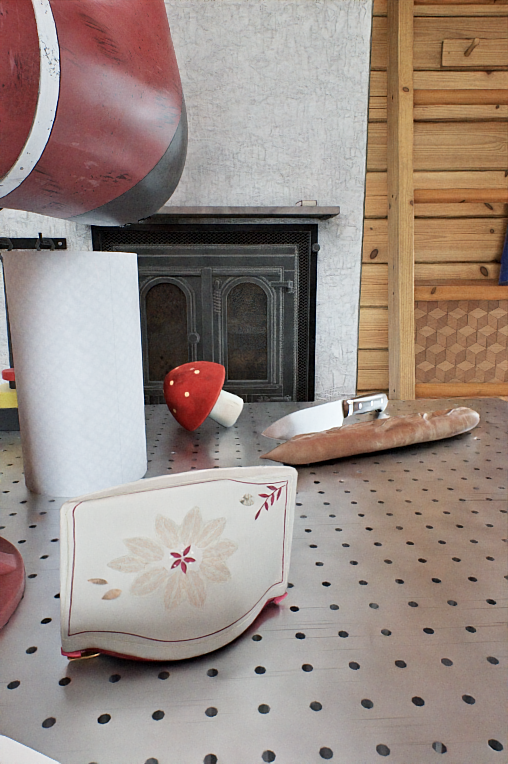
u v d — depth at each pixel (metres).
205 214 1.260
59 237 1.334
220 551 0.297
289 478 0.313
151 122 0.341
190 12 1.244
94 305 0.482
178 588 0.286
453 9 1.841
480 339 2.046
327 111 1.296
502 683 0.279
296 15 1.254
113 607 0.283
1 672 0.288
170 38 0.388
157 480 0.292
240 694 0.271
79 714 0.260
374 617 0.330
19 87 0.250
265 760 0.241
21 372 0.498
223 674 0.284
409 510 0.477
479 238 1.997
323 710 0.261
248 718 0.257
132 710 0.262
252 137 1.303
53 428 0.495
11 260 0.477
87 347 0.485
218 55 1.264
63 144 0.287
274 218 1.342
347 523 0.453
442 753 0.245
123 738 0.247
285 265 1.335
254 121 1.296
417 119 1.910
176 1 1.239
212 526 0.293
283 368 1.388
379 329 2.054
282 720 0.256
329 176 1.327
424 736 0.248
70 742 0.245
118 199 0.357
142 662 0.294
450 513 0.472
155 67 0.348
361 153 1.327
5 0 0.238
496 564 0.390
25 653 0.302
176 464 0.594
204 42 1.258
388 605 0.342
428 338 2.039
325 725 0.253
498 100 1.604
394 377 1.602
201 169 1.313
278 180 1.325
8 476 0.562
